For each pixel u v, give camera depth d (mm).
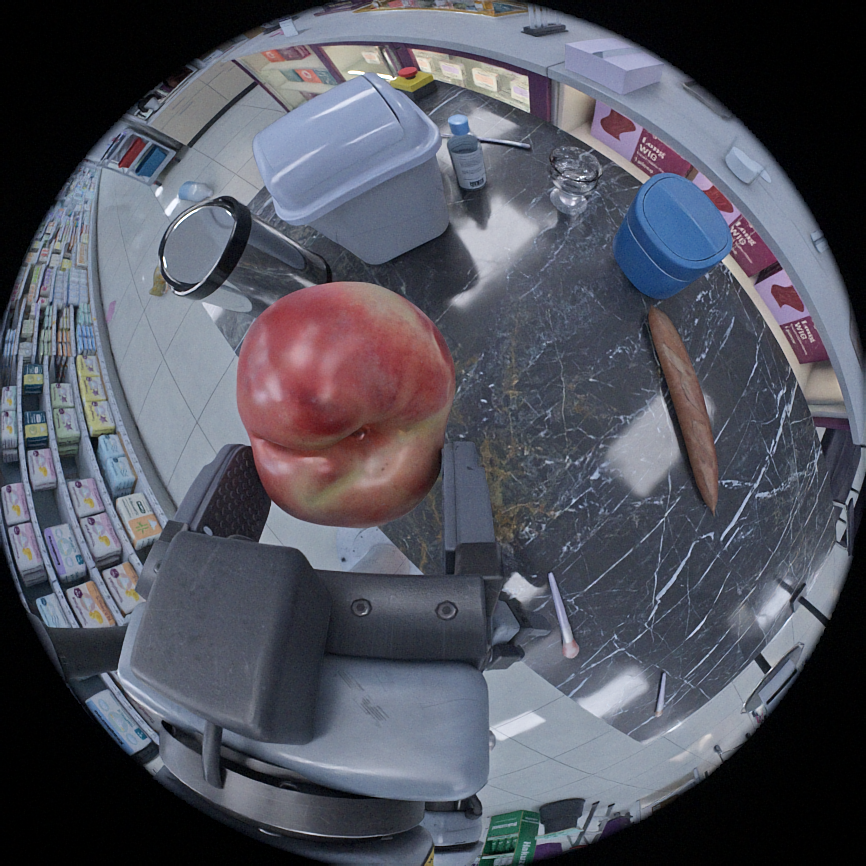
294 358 85
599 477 442
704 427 368
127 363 1815
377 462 112
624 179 388
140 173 1412
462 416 482
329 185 264
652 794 1011
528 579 473
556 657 468
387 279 493
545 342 449
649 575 427
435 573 505
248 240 313
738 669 359
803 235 182
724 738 870
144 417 1759
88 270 1903
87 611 735
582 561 453
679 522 413
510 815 1310
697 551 405
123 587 1052
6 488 495
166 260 282
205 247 303
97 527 1114
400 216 370
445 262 472
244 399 94
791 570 331
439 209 395
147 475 1642
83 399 1419
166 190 1725
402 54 436
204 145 1611
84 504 1104
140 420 1776
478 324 468
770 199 201
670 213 260
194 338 1588
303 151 219
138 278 1780
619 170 388
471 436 480
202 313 1567
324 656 56
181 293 307
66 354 1398
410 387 100
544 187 425
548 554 465
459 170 397
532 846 793
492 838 1043
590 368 436
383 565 1066
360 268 502
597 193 405
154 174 1559
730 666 368
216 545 51
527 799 1315
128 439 1622
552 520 461
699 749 949
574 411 446
